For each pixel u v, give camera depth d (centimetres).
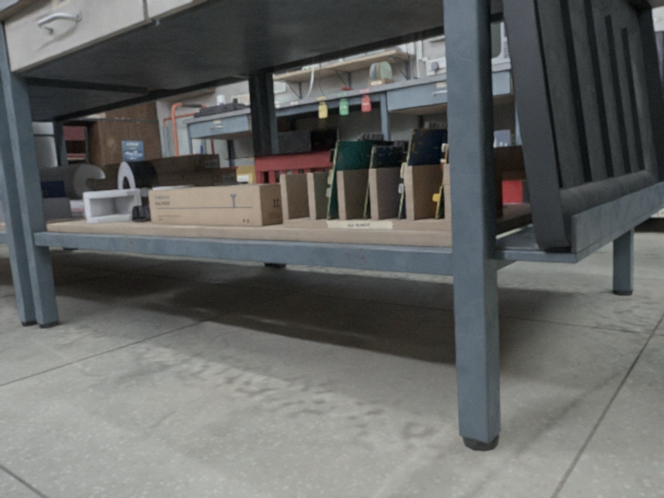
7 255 301.6
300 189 89.9
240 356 106.4
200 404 85.0
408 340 109.5
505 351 99.6
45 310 136.9
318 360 101.3
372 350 104.9
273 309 141.8
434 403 79.9
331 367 97.2
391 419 75.7
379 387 87.0
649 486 56.8
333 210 82.8
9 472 68.0
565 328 110.5
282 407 81.9
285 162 124.4
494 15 142.1
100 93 162.5
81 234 121.7
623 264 131.4
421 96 292.9
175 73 139.7
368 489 59.6
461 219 62.8
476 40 58.7
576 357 94.3
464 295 64.0
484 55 60.0
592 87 90.9
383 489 59.4
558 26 78.6
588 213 61.8
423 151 76.6
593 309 122.7
